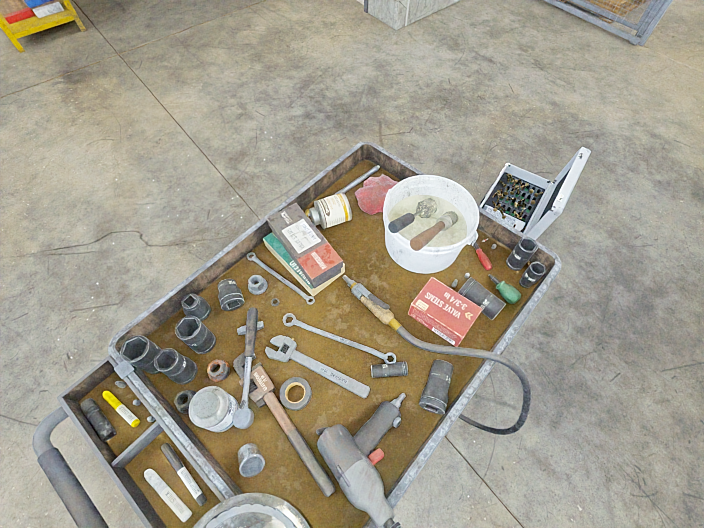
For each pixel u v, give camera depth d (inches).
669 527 52.25
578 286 71.48
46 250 75.38
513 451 57.06
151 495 27.30
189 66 107.33
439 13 122.55
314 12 122.70
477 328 34.53
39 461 26.87
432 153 89.63
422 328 34.51
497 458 56.57
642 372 63.20
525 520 52.63
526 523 52.45
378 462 28.94
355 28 117.81
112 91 101.43
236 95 100.67
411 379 32.16
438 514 52.96
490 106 98.57
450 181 36.73
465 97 100.45
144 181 84.88
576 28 118.08
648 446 57.45
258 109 97.75
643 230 78.22
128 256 74.69
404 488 25.93
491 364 30.33
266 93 101.14
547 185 80.95
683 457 56.69
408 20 117.71
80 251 75.27
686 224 79.03
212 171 86.49
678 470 55.81
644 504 53.62
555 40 114.58
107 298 69.99
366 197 41.30
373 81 103.94
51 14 112.67
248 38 114.78
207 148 90.34
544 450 57.14
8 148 90.19
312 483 28.22
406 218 33.77
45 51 111.00
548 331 66.87
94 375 30.27
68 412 28.34
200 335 30.69
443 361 31.19
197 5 124.83
